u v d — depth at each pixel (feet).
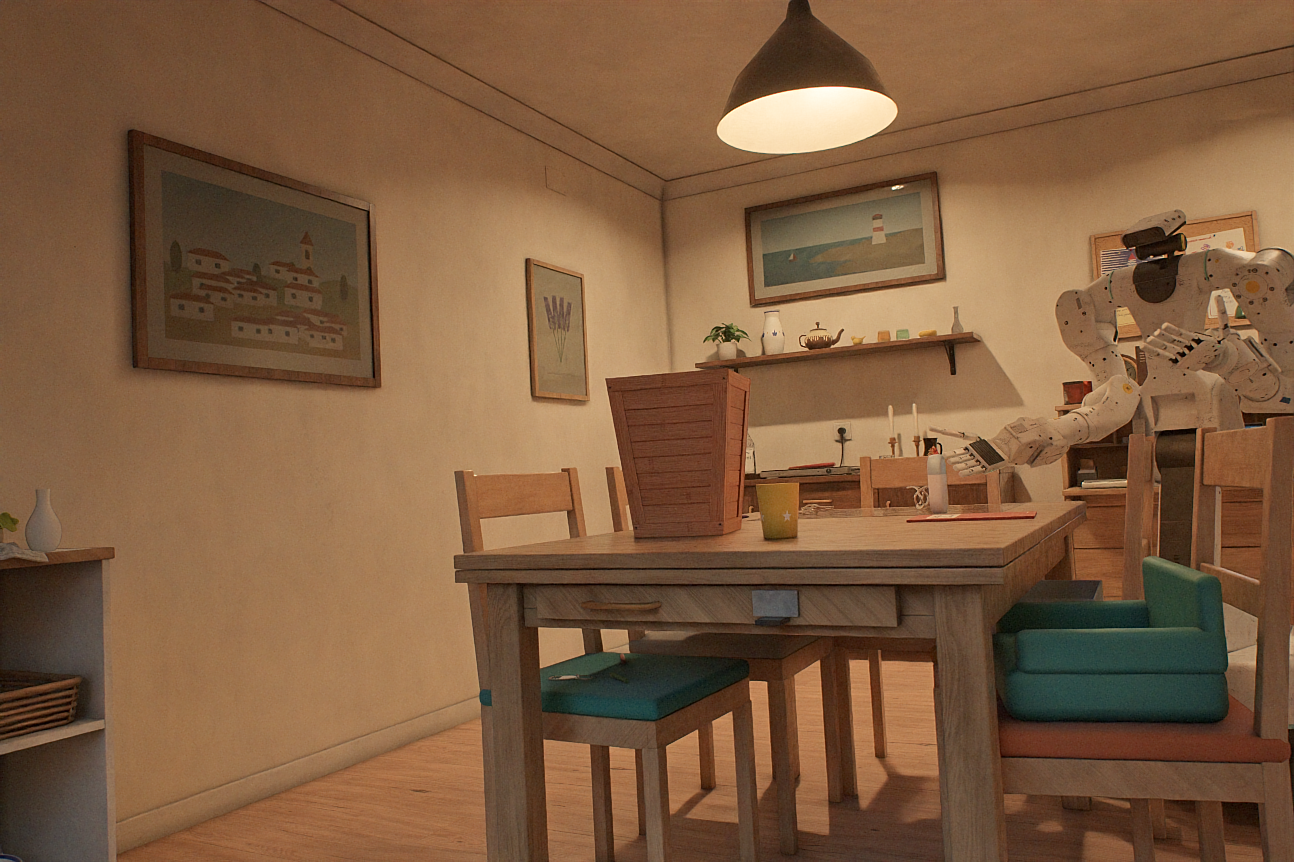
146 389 8.557
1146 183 14.110
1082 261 14.487
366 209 11.002
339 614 10.323
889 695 12.135
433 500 11.765
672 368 17.675
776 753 7.287
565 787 9.126
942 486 7.313
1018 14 11.772
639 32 11.716
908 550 4.294
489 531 12.679
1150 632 4.546
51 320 7.868
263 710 9.389
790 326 16.627
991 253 15.103
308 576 9.994
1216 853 5.386
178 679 8.624
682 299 17.613
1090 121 14.483
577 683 6.198
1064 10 11.731
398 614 11.098
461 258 12.582
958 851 4.282
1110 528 12.848
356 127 11.078
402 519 11.269
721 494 6.019
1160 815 7.155
